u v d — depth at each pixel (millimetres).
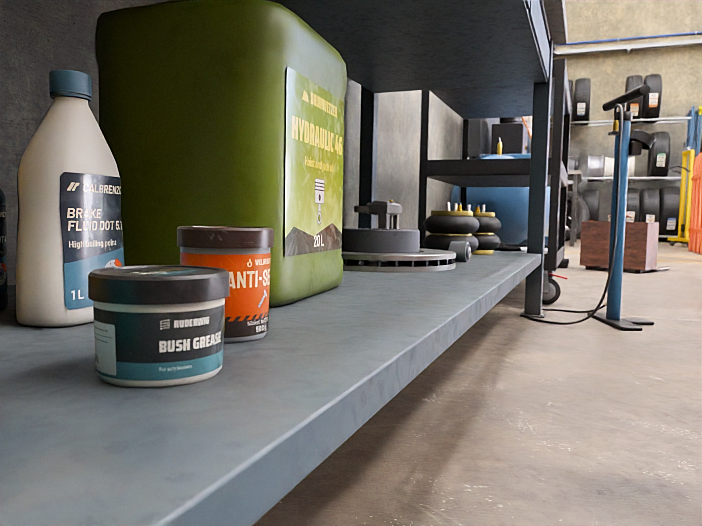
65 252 522
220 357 382
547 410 956
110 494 217
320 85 753
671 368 1249
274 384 362
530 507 631
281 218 660
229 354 438
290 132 666
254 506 254
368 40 1432
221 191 646
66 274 523
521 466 736
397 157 2662
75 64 985
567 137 2804
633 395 1048
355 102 2160
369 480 689
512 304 2159
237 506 241
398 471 715
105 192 560
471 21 1281
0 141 866
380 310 661
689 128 9575
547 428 873
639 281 3099
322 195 774
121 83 674
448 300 753
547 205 3319
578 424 893
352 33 1380
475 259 1545
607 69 10229
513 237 3139
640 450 795
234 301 472
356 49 1510
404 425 874
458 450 783
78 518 199
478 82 1847
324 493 654
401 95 2677
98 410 308
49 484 224
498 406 972
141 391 343
